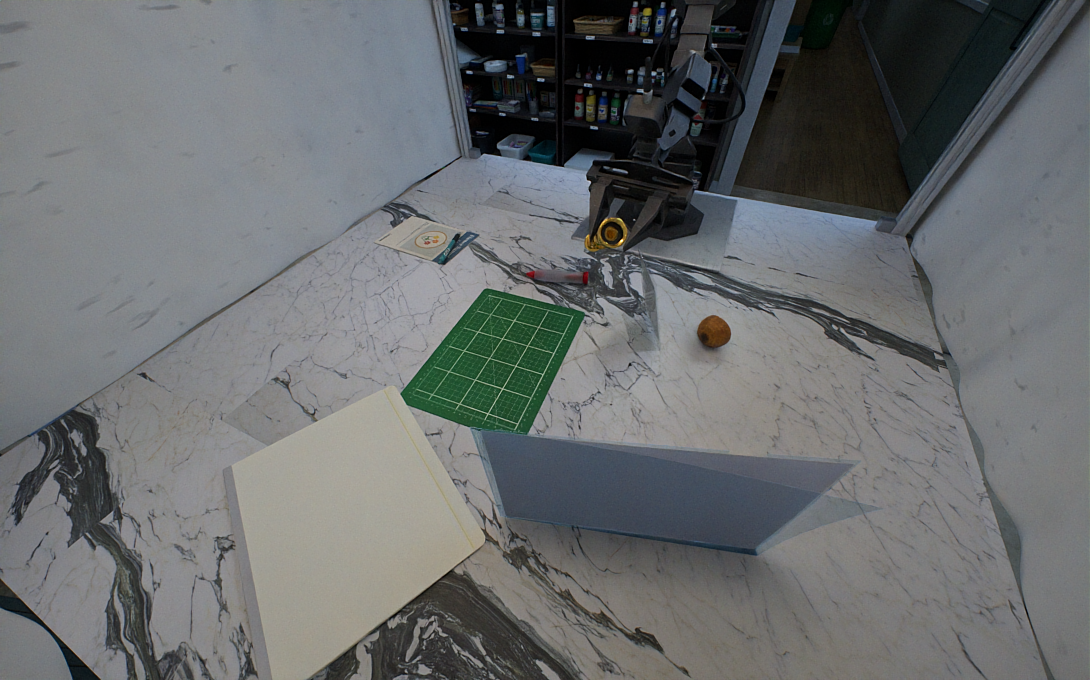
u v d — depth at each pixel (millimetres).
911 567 428
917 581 419
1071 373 440
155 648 389
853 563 432
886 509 471
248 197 737
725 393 594
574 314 721
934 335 672
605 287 779
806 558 436
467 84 3087
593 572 430
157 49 568
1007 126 670
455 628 397
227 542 457
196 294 707
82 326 578
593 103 2600
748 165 3269
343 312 739
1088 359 427
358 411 575
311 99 789
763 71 2320
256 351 671
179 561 444
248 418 577
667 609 405
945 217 766
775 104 4420
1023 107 646
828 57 6031
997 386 523
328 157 859
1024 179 614
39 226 514
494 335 686
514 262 844
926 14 4079
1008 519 1280
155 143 596
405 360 651
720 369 627
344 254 876
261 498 485
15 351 527
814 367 627
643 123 462
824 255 843
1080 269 476
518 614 404
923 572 425
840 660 374
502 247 886
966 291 644
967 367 603
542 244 892
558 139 2803
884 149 3461
